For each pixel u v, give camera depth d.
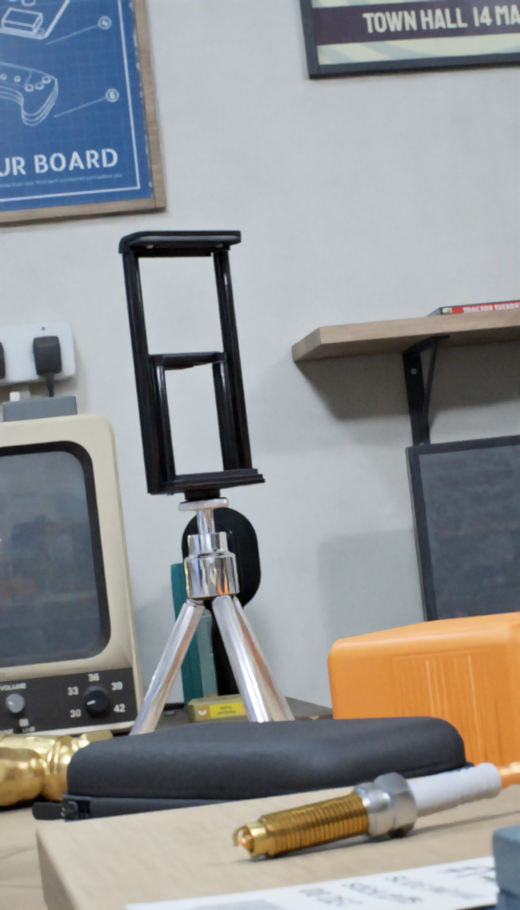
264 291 2.874
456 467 2.717
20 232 2.830
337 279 2.890
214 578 1.021
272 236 2.881
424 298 2.906
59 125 2.845
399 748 0.742
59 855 0.561
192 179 2.869
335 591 2.861
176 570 2.676
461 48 2.937
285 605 2.849
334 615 2.858
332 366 2.881
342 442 2.876
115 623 2.352
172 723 2.462
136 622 2.818
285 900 0.436
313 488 2.866
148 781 0.781
